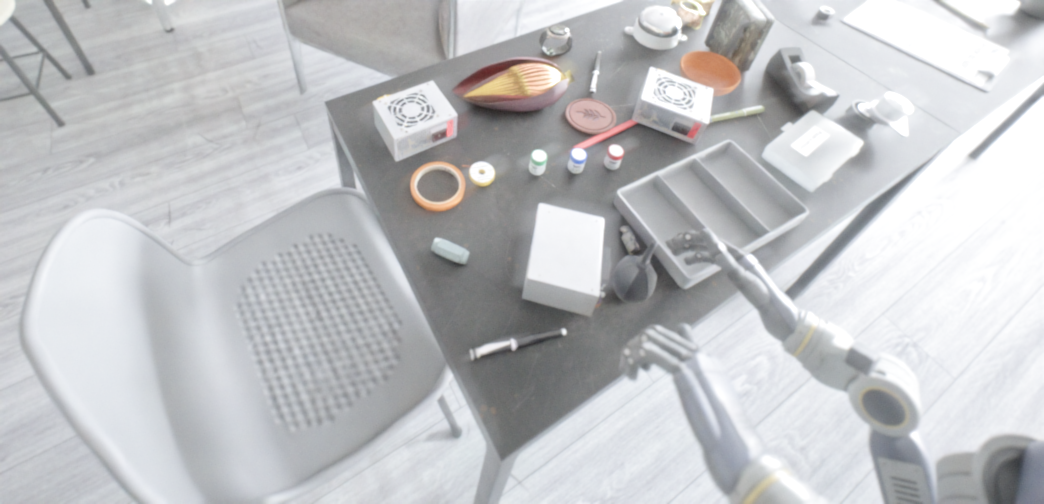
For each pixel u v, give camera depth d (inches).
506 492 46.46
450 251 31.71
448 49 62.10
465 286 30.99
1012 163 77.53
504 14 75.16
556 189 36.42
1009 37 52.13
